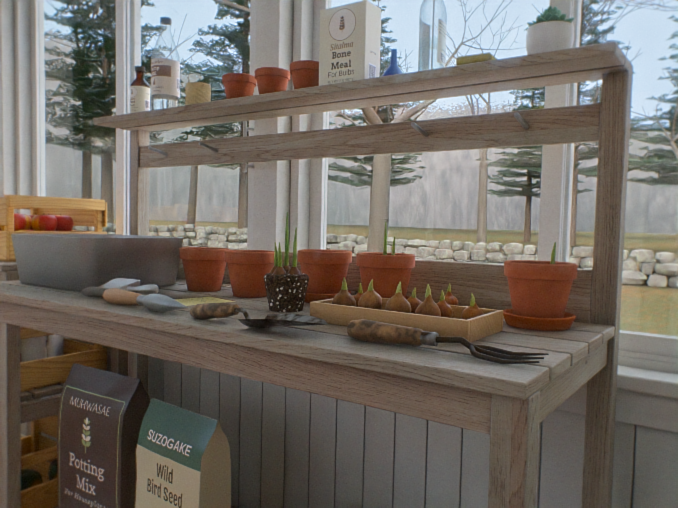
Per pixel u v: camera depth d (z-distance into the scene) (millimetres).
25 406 1753
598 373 1103
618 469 1173
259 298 1354
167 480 1390
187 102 1625
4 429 1708
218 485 1365
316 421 1608
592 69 1059
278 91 1463
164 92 1688
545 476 1256
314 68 1382
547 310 1014
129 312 1104
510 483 688
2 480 1723
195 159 1728
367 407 1510
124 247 1436
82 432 1582
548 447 1250
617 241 1077
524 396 664
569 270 1003
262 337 893
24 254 1517
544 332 993
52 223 1909
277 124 1649
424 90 1251
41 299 1256
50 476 1976
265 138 1568
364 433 1522
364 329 867
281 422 1681
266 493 1723
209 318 1030
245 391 1759
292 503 1667
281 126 1662
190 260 1436
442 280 1280
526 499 682
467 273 1246
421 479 1427
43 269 1474
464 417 725
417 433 1429
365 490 1522
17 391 1719
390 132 1348
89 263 1375
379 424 1491
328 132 1449
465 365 740
